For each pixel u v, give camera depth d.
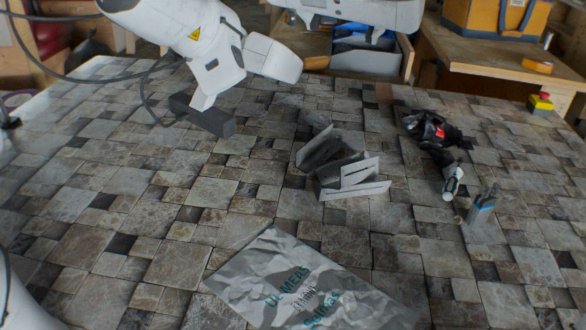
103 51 2.655
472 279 0.639
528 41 1.669
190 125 1.001
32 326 0.399
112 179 0.791
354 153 0.946
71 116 1.001
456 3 1.604
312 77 1.333
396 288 0.616
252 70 0.506
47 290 0.549
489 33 1.602
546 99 1.230
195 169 0.844
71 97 1.096
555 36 3.797
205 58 0.465
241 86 1.228
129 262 0.616
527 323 0.566
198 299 0.571
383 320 0.563
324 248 0.679
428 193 0.833
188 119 0.551
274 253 0.660
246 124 1.026
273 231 0.703
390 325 0.556
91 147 0.884
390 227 0.736
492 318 0.573
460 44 1.498
